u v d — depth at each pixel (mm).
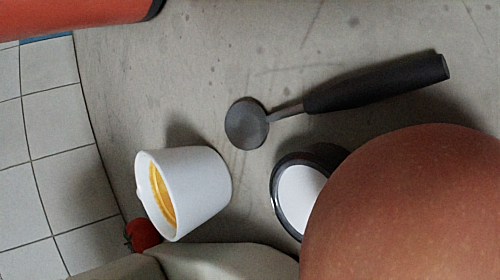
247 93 170
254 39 155
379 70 98
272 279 146
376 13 102
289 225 143
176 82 230
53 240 415
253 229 198
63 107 525
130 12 199
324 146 130
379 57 106
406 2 90
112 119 405
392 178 51
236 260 163
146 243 333
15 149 431
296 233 139
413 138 58
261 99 163
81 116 543
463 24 76
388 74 94
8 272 329
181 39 211
